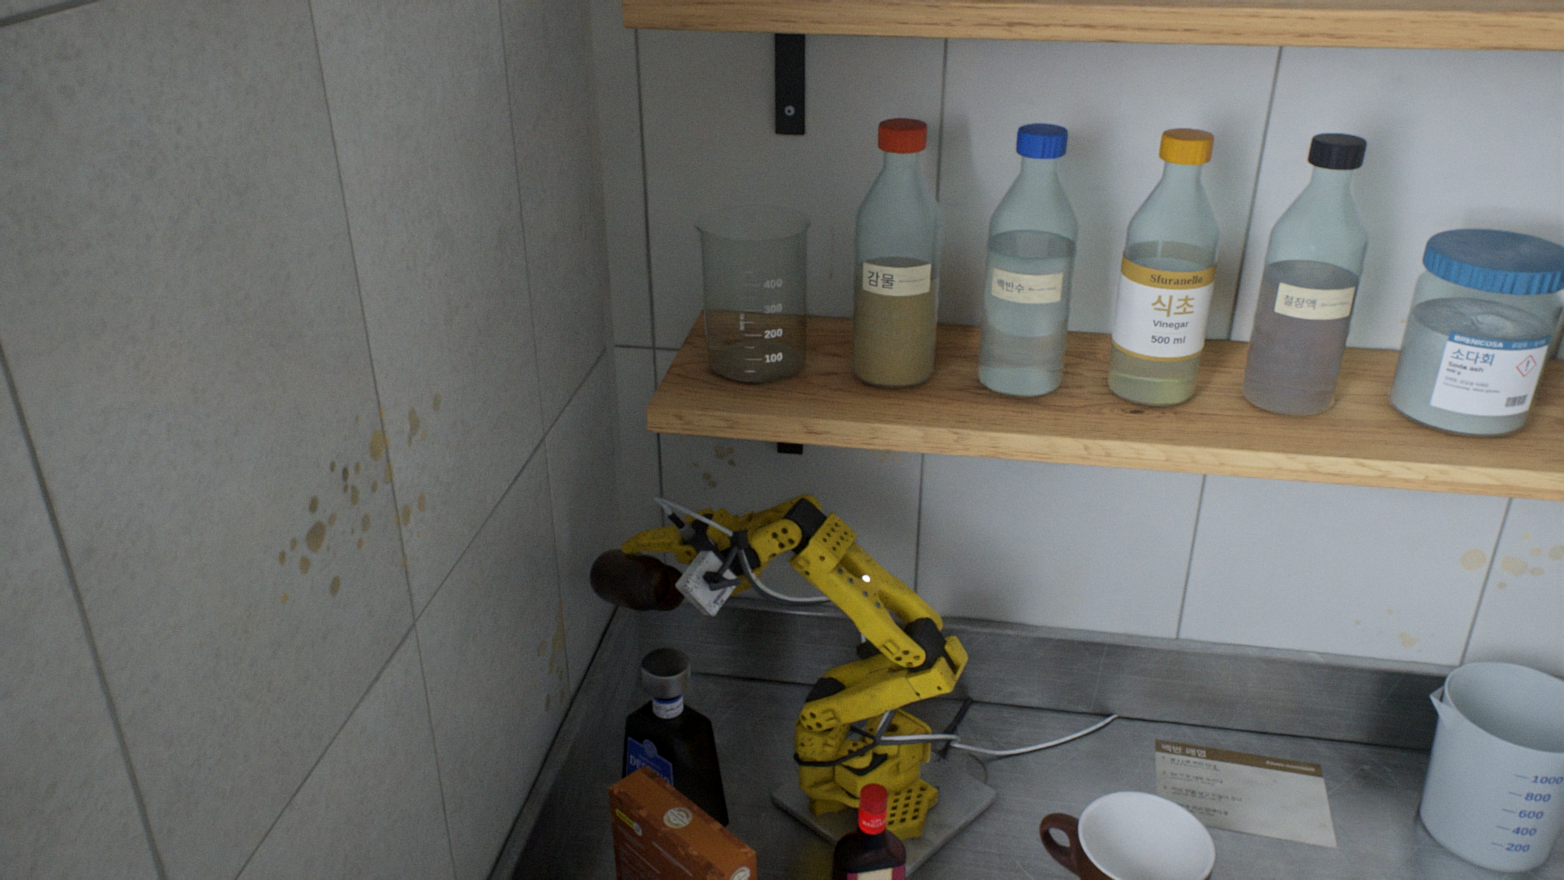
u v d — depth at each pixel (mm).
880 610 1008
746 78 1058
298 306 648
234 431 601
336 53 669
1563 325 1048
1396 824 1151
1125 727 1260
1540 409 978
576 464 1122
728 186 1103
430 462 819
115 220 510
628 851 1017
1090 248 1078
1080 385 1015
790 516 1010
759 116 1071
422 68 769
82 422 500
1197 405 984
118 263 513
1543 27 768
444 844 891
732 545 1009
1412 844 1130
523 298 963
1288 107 1002
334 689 716
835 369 1042
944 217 1085
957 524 1221
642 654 1331
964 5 812
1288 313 933
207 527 585
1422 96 984
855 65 1039
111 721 531
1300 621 1211
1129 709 1266
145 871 562
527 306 972
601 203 1126
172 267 547
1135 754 1227
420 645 826
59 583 495
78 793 515
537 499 1027
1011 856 1115
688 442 1227
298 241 644
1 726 472
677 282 1152
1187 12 793
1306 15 784
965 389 1009
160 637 558
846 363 1052
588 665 1206
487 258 888
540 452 1026
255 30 595
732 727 1259
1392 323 1068
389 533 768
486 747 957
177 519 563
